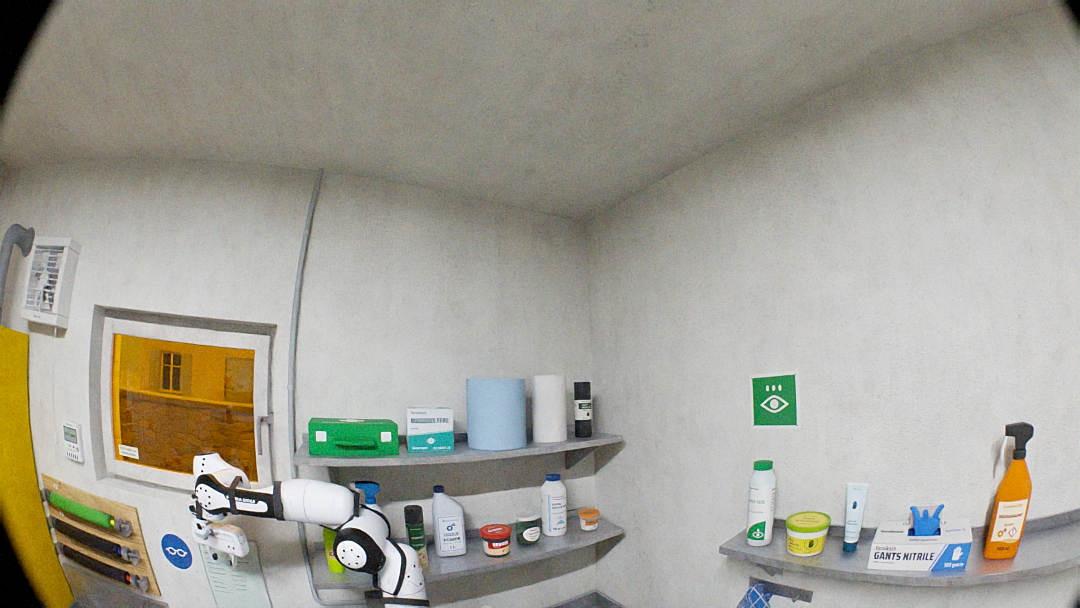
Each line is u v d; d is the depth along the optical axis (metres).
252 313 0.868
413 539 0.852
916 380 0.525
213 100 0.573
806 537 0.571
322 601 0.762
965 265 0.431
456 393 1.201
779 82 0.714
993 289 0.368
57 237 0.315
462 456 0.940
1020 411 0.278
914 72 0.463
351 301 1.059
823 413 0.719
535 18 0.594
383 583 0.621
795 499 0.735
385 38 0.590
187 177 0.747
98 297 0.500
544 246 1.507
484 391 1.056
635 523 1.208
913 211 0.540
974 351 0.406
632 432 1.287
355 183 1.115
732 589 0.816
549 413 1.181
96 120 0.328
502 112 0.897
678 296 1.167
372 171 1.109
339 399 0.985
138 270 0.622
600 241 1.549
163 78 0.403
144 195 0.634
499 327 1.334
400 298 1.152
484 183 1.269
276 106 0.695
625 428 1.321
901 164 0.553
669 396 1.160
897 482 0.517
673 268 1.193
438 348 1.196
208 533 0.501
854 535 0.516
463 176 1.211
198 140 0.690
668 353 1.184
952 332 0.458
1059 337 0.201
